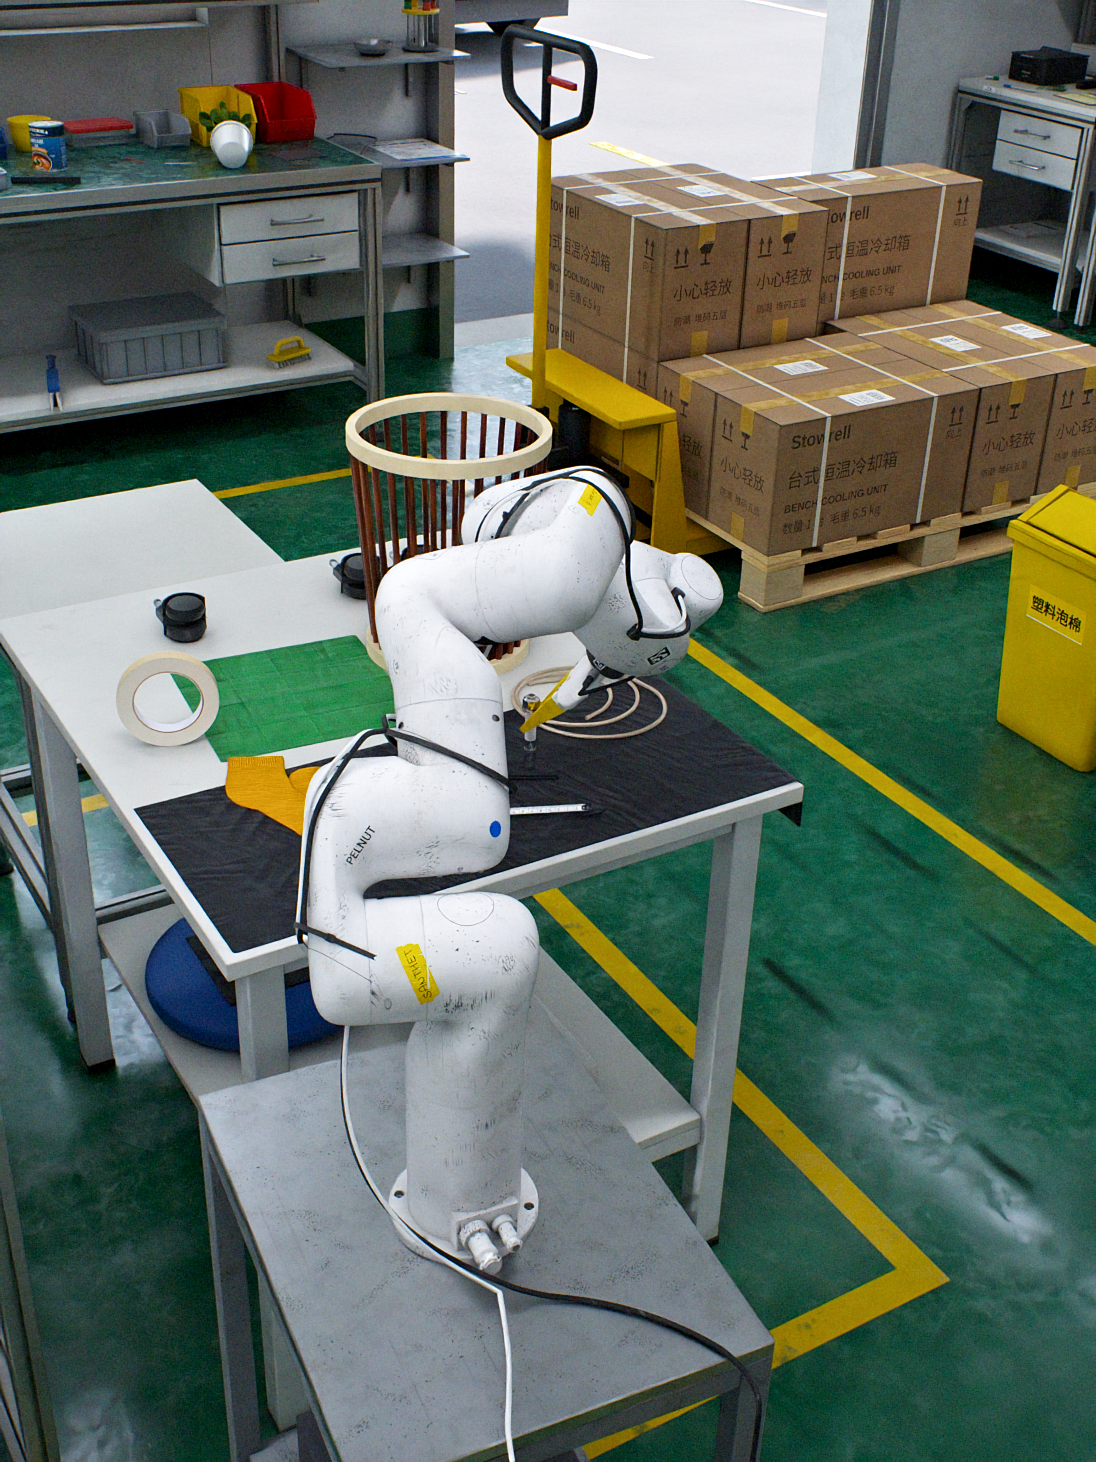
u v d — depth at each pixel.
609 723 2.072
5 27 4.722
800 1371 2.154
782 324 4.349
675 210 4.199
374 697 2.114
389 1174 1.478
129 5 4.475
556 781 1.953
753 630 3.975
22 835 2.817
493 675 1.331
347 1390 1.283
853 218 4.439
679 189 4.410
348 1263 1.390
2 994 2.755
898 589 4.194
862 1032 2.731
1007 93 6.125
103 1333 2.176
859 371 4.178
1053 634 3.403
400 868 1.296
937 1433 2.080
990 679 3.795
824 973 2.861
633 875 3.095
